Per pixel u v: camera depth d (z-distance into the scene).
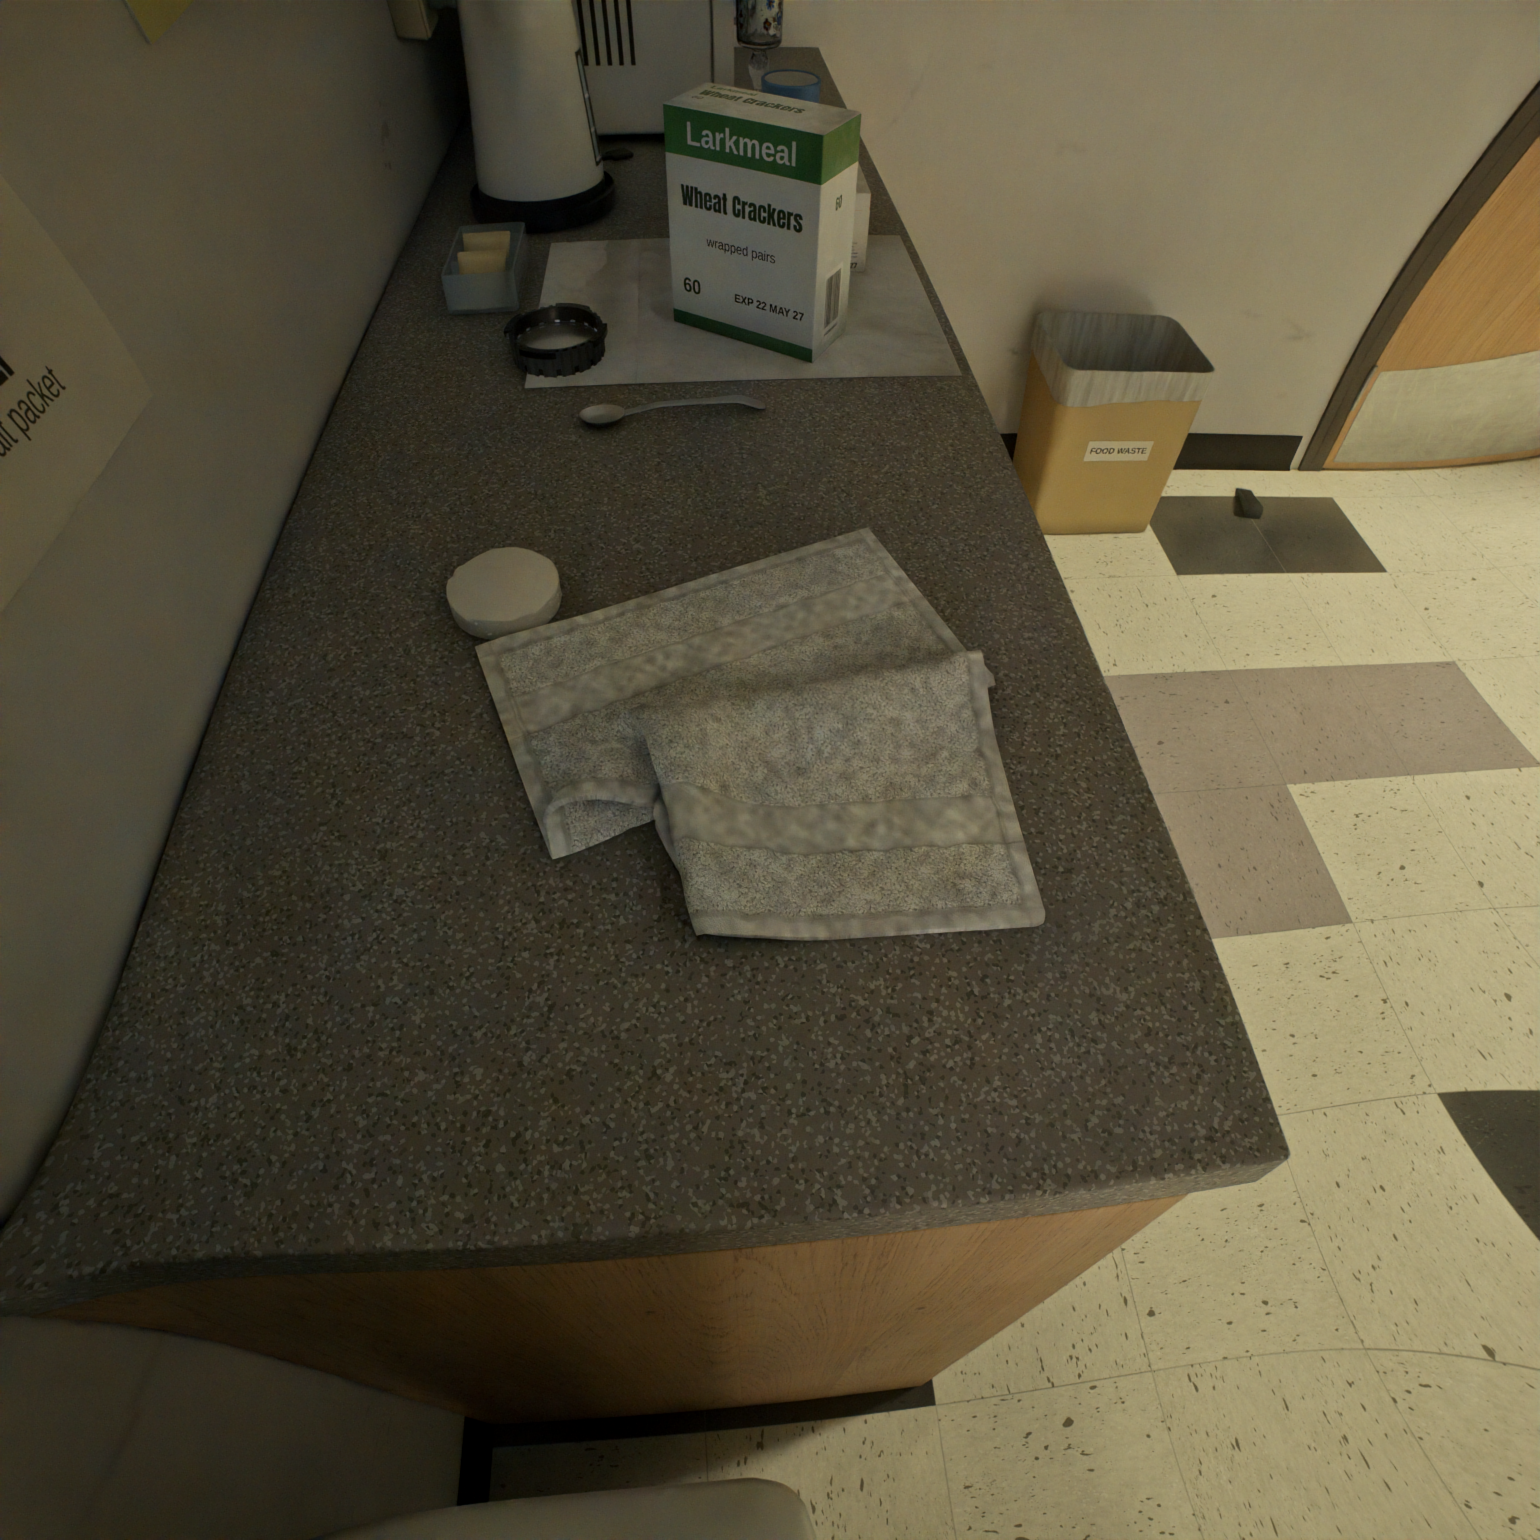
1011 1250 0.495
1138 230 1.905
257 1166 0.404
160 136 0.570
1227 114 1.755
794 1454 1.080
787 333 0.836
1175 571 2.121
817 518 0.704
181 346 0.560
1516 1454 1.122
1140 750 1.783
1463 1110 1.350
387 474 0.730
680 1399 0.975
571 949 0.477
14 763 0.407
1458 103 1.832
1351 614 2.053
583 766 0.520
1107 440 1.982
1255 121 1.771
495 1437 1.081
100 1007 0.453
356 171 0.883
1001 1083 0.438
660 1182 0.407
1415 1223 1.250
